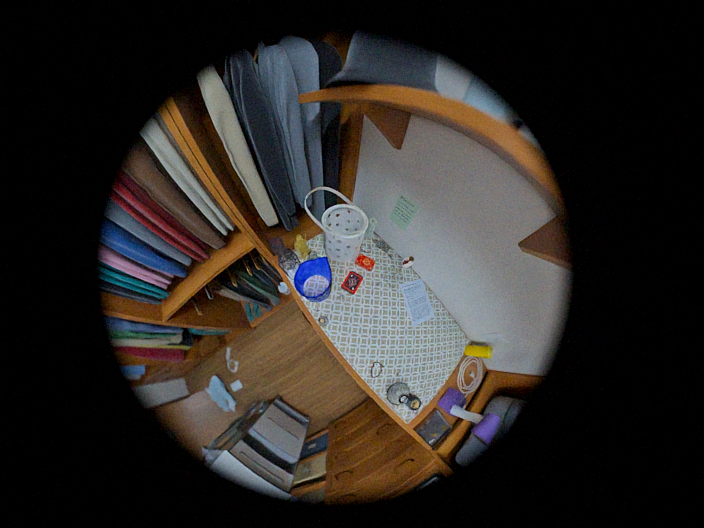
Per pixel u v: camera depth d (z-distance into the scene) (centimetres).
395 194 45.6
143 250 17.1
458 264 37.4
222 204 28.8
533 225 10.4
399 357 43.8
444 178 26.4
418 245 50.8
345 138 41.8
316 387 101.7
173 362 51.2
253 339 120.4
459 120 5.6
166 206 18.2
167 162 11.8
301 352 117.9
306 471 30.1
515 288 19.2
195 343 88.6
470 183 20.9
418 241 49.6
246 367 105.2
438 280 49.9
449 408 25.5
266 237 85.7
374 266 61.8
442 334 46.5
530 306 14.7
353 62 6.6
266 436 40.9
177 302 36.3
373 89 8.7
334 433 63.6
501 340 26.0
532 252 10.4
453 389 31.6
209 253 47.8
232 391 88.9
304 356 116.2
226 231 41.0
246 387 94.3
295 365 111.4
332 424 76.3
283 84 14.0
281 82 13.3
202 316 62.3
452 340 44.7
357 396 97.2
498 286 24.9
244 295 80.8
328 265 42.1
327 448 49.0
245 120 18.8
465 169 19.8
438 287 51.7
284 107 19.8
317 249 65.6
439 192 30.5
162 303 34.8
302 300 54.5
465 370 36.8
